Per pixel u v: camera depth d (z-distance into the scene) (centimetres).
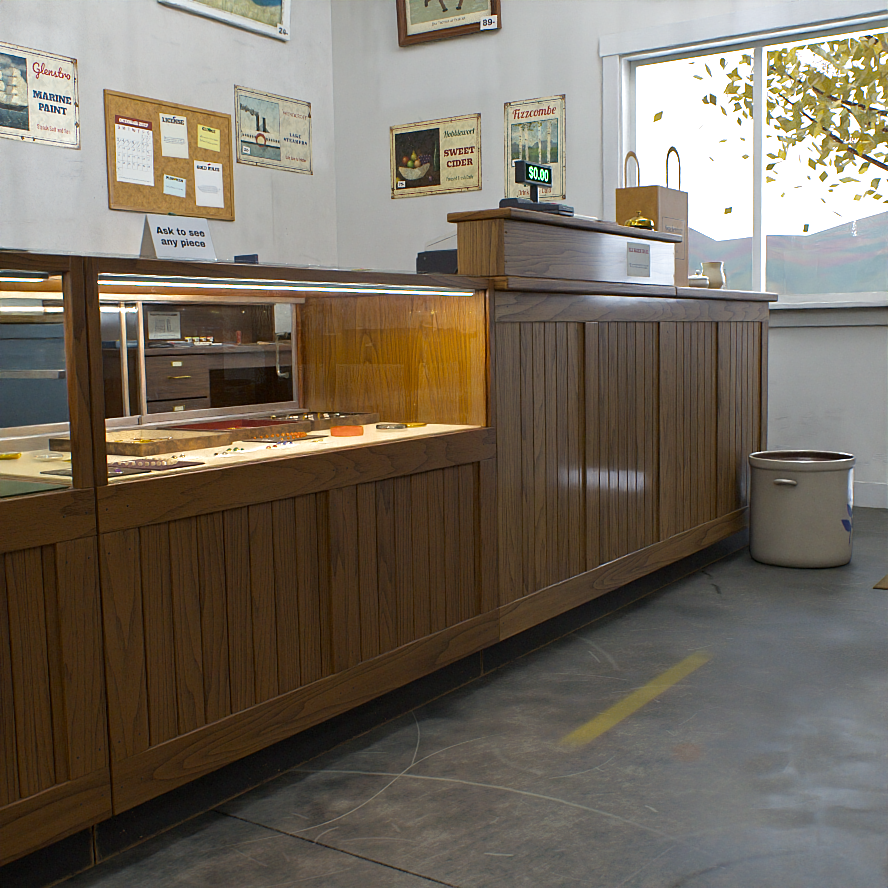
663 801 187.6
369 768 204.7
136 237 524.2
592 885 159.5
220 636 182.3
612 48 535.4
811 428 501.5
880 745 210.4
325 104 631.6
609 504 301.0
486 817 182.9
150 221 174.4
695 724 224.1
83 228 499.1
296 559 197.3
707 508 361.5
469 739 218.4
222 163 566.4
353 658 210.4
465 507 241.8
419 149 606.4
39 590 153.2
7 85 463.8
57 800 156.1
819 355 496.4
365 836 176.7
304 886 160.8
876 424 485.4
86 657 159.3
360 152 629.6
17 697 150.9
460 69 587.3
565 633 292.2
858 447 490.6
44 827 154.5
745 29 498.6
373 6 614.9
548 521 273.0
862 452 489.9
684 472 344.0
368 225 631.3
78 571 157.6
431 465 229.2
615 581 304.5
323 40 627.8
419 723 228.0
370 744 216.8
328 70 632.4
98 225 505.9
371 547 214.8
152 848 173.7
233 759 184.9
